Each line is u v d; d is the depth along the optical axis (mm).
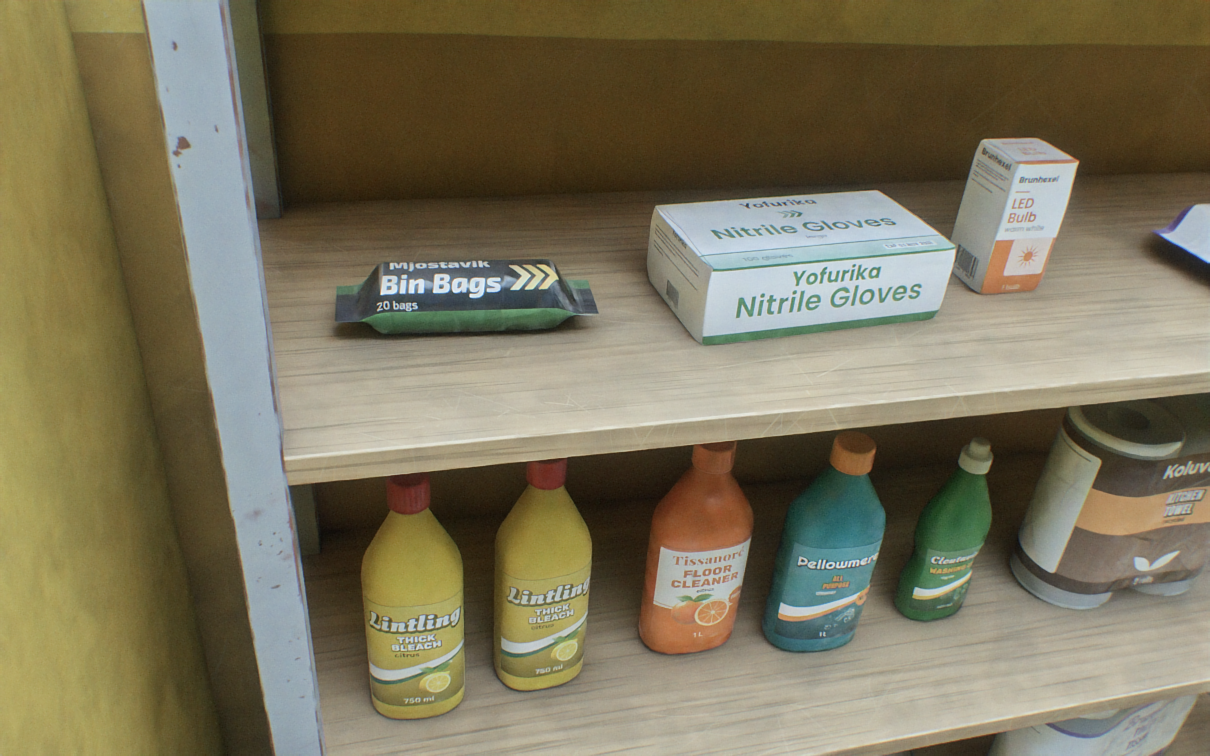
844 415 717
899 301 804
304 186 930
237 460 608
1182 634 1115
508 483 1187
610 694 991
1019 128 1094
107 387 823
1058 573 1114
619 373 726
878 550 996
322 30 860
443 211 941
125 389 891
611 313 800
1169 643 1102
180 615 1061
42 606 604
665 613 1003
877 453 1316
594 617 1075
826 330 796
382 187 950
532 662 960
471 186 972
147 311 958
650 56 946
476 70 912
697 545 954
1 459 556
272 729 743
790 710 990
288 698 729
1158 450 1012
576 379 716
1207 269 948
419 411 670
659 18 928
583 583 930
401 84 902
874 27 986
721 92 983
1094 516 1062
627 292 831
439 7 874
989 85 1055
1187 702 1321
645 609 1021
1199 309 879
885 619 1103
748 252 756
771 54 975
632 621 1074
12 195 617
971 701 1015
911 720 990
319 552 1126
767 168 1043
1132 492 1037
